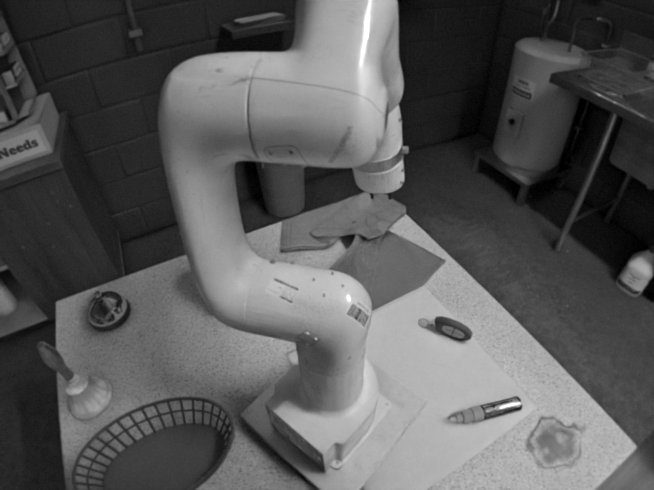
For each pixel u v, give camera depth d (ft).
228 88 0.808
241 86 0.802
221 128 0.845
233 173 1.114
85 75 5.347
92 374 2.071
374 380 1.706
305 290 1.205
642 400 4.686
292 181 7.282
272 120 0.807
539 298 6.127
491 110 9.562
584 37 6.580
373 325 2.278
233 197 1.151
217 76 0.816
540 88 6.524
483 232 7.339
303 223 2.968
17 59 4.308
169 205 7.478
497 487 1.598
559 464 1.640
